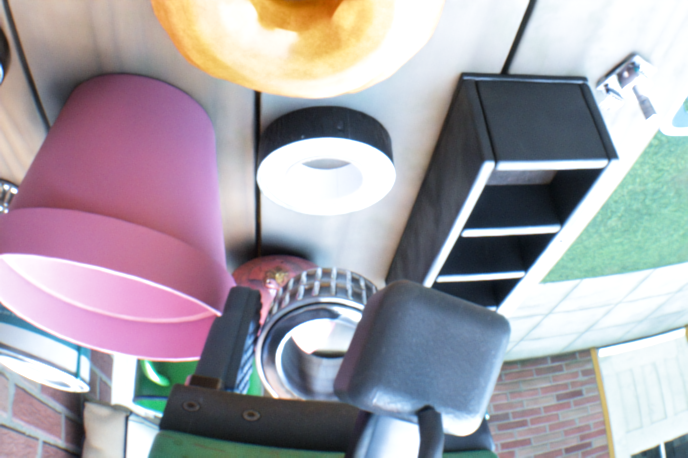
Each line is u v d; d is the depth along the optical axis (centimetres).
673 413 299.1
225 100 26.3
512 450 286.6
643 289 278.9
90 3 22.2
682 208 217.6
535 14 24.3
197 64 19.9
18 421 49.3
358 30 19.5
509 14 24.1
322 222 34.0
